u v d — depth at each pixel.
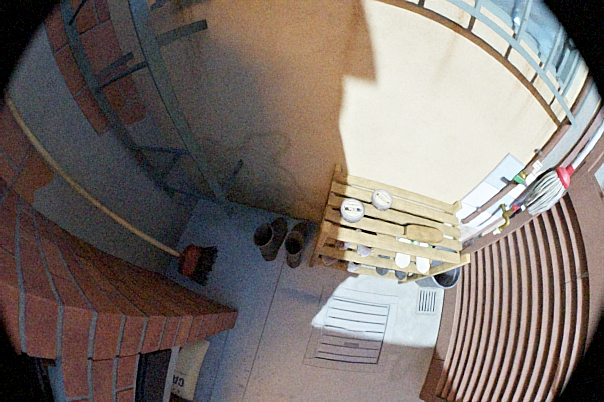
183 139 0.381
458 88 0.261
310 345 0.756
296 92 0.427
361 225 0.544
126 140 0.451
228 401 0.553
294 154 0.644
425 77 0.282
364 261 0.686
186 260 0.742
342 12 0.217
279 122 0.532
